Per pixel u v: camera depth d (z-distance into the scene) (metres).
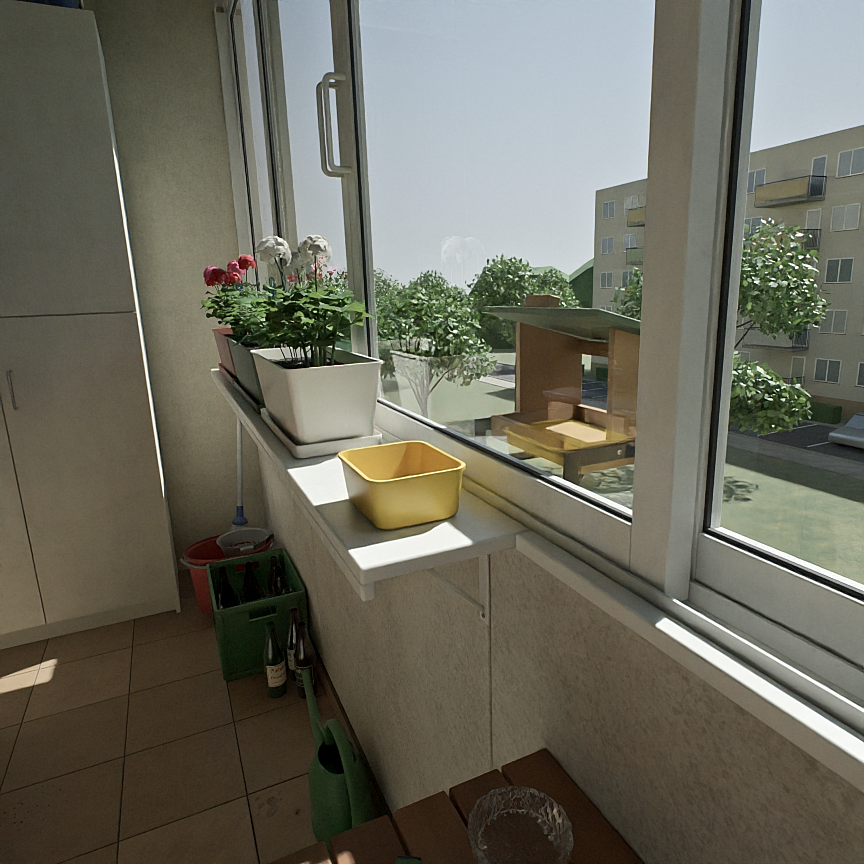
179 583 2.702
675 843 0.516
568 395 1.033
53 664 2.130
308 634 2.082
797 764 0.397
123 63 2.359
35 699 1.946
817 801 0.387
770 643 0.459
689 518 0.505
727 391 0.501
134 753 1.702
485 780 0.655
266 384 1.207
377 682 1.367
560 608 0.635
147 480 2.286
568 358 1.018
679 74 0.432
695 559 0.527
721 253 0.468
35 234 1.991
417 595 1.044
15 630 2.195
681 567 0.512
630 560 0.546
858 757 0.342
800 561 0.460
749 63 0.443
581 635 0.606
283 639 2.052
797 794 0.400
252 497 2.910
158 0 2.367
